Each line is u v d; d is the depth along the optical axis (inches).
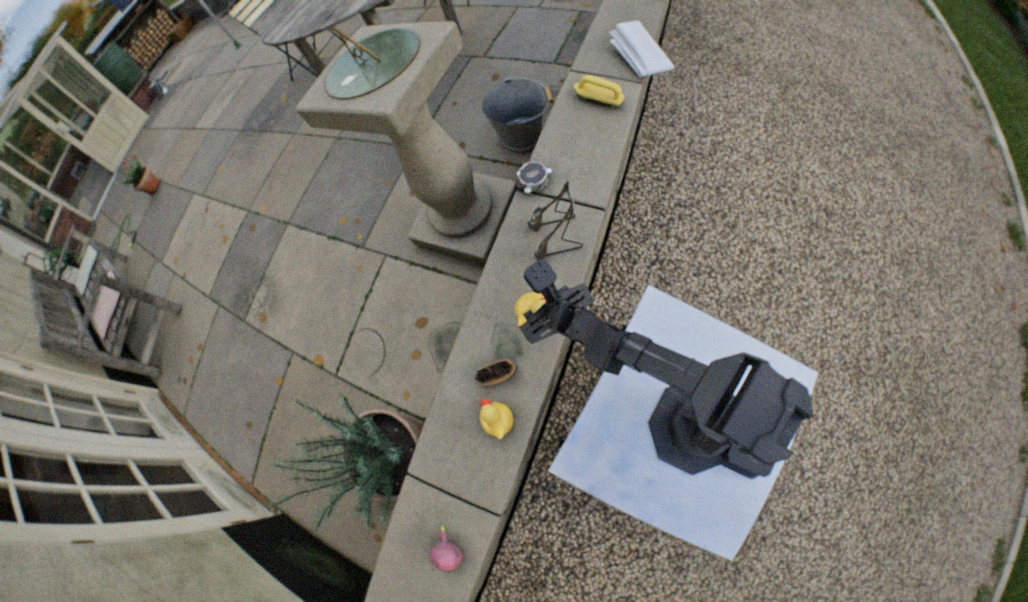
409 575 28.89
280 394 60.00
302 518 52.04
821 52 64.19
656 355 18.57
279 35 53.32
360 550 49.40
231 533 38.36
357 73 31.53
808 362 45.95
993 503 28.11
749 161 57.30
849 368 44.36
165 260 78.39
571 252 36.97
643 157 60.11
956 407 37.39
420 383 57.28
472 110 73.94
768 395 13.56
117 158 107.89
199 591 23.78
